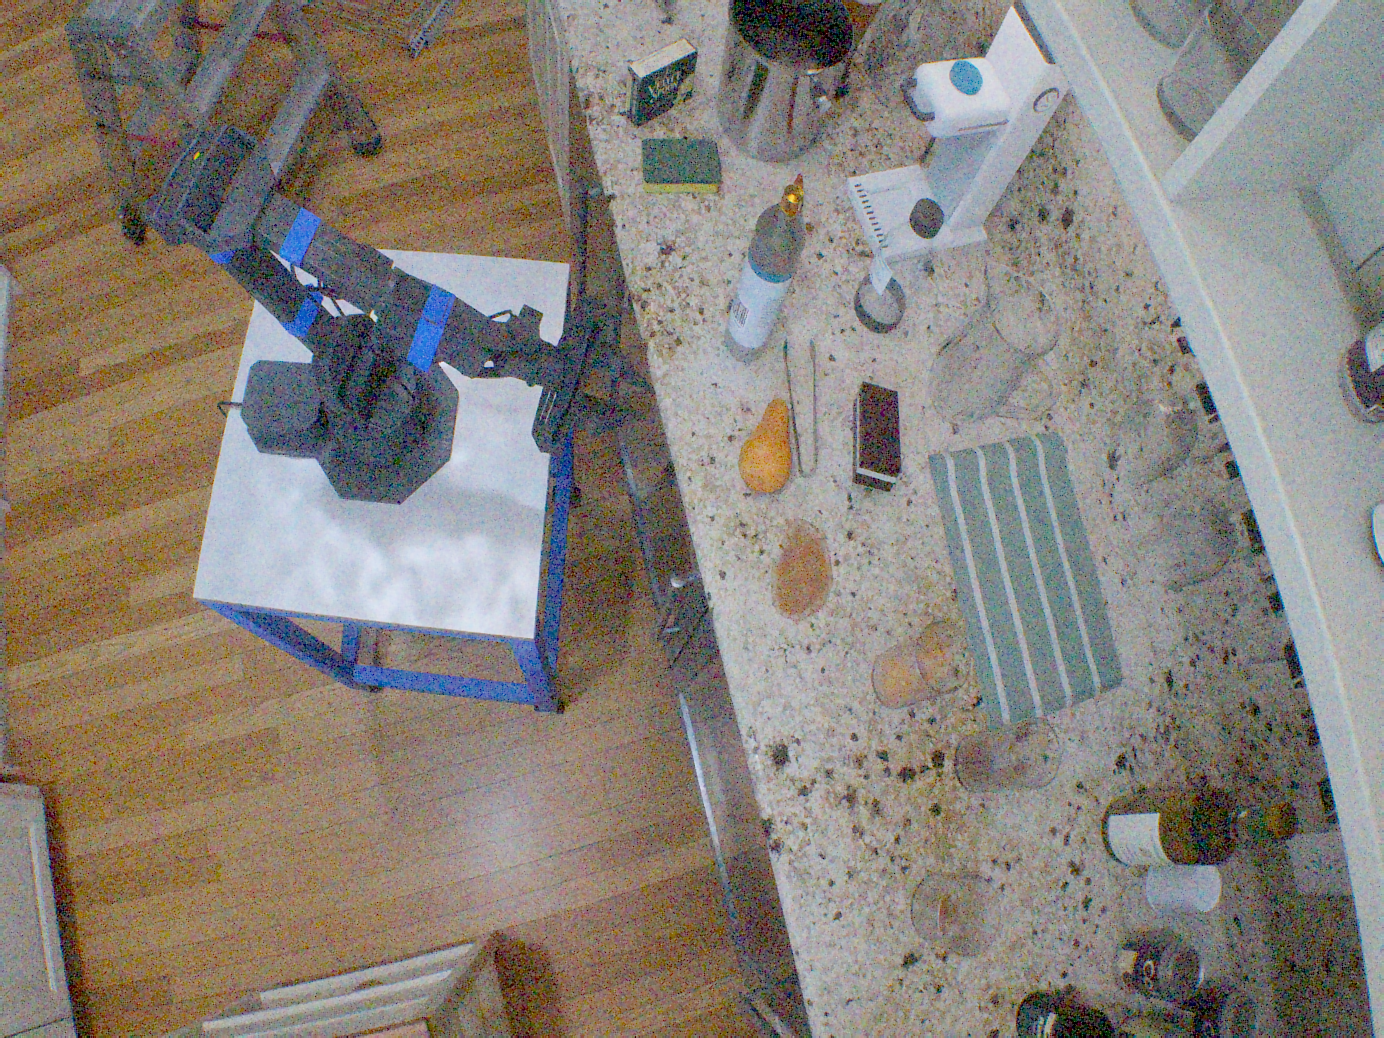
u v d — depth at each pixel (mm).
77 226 2052
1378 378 507
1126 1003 865
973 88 879
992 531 1015
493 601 989
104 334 1966
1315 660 499
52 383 1914
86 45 1367
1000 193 1077
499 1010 1511
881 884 890
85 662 1727
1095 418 1043
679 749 1815
